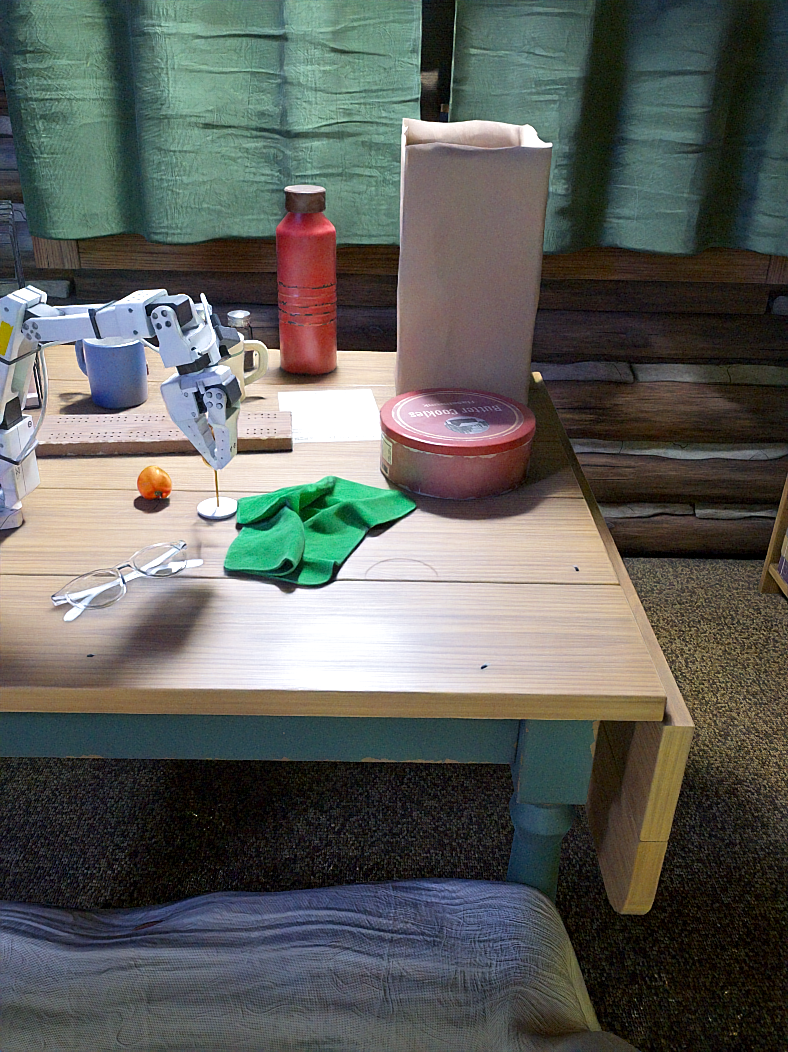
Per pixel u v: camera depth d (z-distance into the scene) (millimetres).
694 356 2161
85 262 1994
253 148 1837
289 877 1502
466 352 1217
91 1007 818
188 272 2056
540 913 906
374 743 861
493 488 1069
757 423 2225
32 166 1797
